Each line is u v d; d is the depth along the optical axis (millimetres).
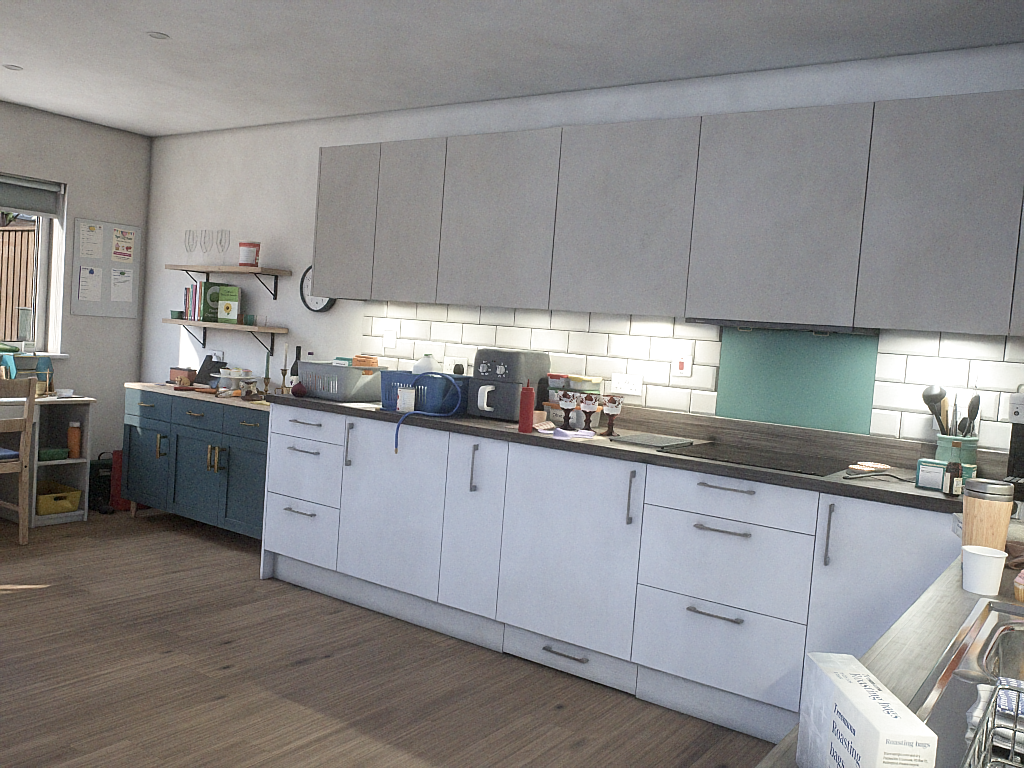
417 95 4287
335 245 4338
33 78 4515
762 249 3118
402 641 3641
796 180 3049
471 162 3856
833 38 3094
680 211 3296
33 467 4959
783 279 3076
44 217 5530
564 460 3341
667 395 3743
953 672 1138
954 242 2768
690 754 2829
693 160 3266
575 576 3315
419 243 4028
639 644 3164
